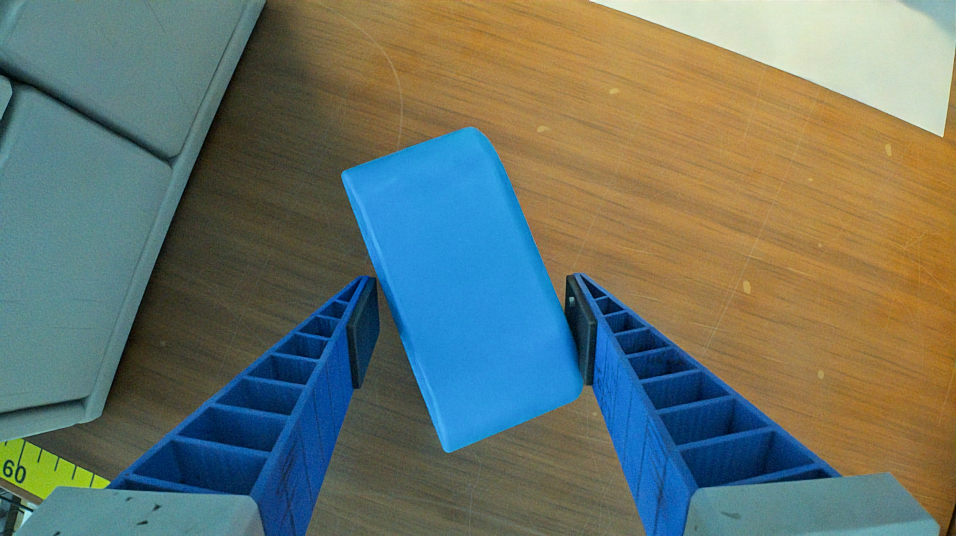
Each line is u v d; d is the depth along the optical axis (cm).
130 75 18.1
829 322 24.5
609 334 11.8
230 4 22.3
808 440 23.9
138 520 6.2
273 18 25.8
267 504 7.3
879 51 26.1
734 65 25.9
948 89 26.0
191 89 21.9
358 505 23.3
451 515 23.3
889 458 23.9
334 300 13.7
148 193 21.4
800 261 24.8
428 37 25.8
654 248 24.8
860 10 26.4
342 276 24.4
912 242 25.1
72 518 6.1
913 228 25.1
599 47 25.9
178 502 6.5
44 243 16.7
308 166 25.0
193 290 24.3
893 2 26.5
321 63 25.5
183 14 19.7
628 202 25.0
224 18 22.3
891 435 24.0
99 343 21.2
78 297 19.2
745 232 25.0
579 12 26.0
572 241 24.8
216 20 21.8
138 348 23.9
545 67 25.7
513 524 23.3
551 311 13.5
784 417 24.0
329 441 10.8
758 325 24.5
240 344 24.0
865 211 25.2
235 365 23.9
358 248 24.6
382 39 25.7
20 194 15.1
